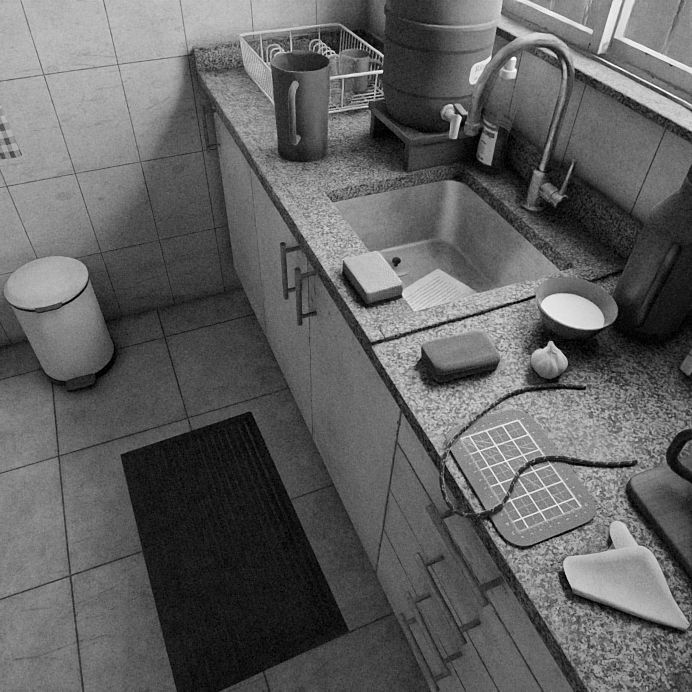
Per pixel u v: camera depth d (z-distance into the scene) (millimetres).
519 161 1243
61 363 1840
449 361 815
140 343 2068
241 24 1641
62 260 1787
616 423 779
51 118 1608
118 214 1886
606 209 1049
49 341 1768
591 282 996
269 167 1240
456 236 1360
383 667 1333
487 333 899
